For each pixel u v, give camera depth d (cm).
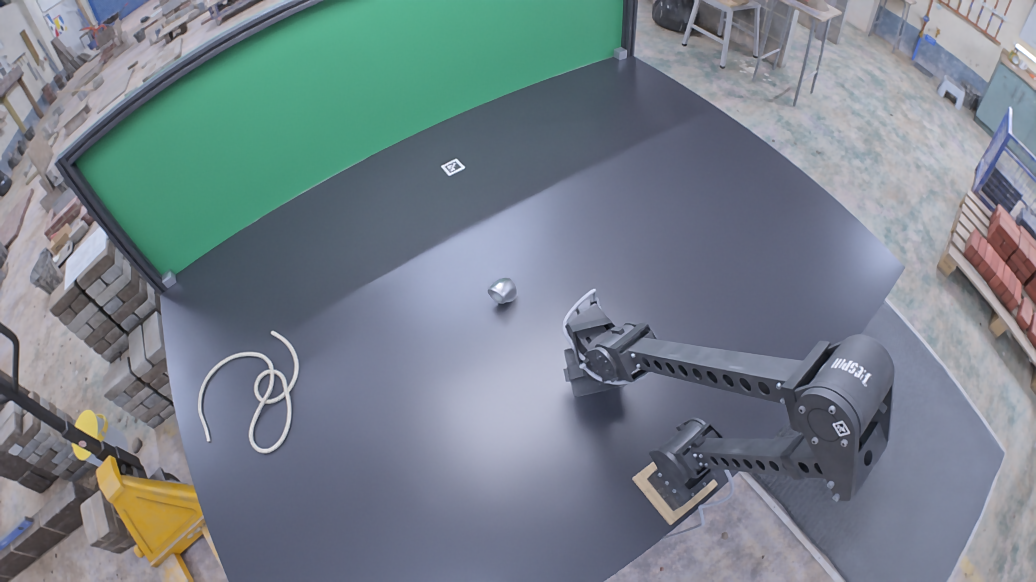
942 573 101.3
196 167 102.5
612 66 160.5
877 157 239.5
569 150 133.2
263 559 74.1
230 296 112.2
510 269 110.8
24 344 197.6
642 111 143.2
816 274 104.5
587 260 110.9
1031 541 90.0
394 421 91.6
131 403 147.5
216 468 85.3
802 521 132.1
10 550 94.0
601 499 80.7
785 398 36.2
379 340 102.3
